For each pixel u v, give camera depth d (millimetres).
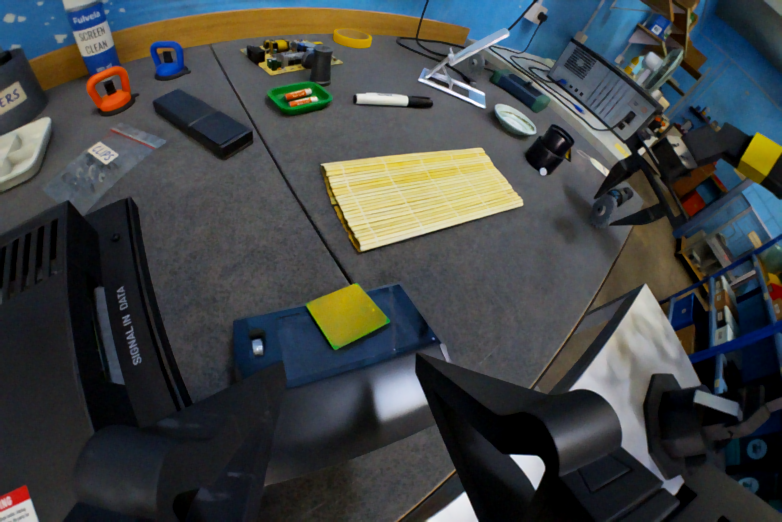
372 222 258
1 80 137
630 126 674
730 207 1860
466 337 233
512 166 404
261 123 304
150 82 301
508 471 68
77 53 245
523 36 912
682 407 301
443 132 397
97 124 237
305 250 234
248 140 273
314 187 273
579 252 345
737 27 1710
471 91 516
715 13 1918
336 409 131
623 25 1183
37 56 204
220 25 385
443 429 86
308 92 345
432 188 310
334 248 243
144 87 292
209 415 56
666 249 2263
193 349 168
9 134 165
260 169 267
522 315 262
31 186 171
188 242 206
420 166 322
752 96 2070
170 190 225
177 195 224
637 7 1059
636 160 304
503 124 458
